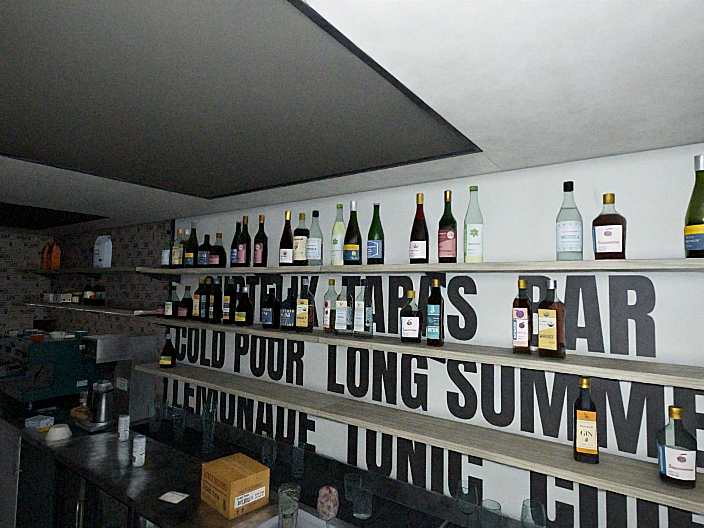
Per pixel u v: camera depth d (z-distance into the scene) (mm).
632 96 1007
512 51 826
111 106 1136
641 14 710
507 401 1602
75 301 3562
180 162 1647
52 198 2363
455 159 1521
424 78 939
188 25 775
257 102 1095
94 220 3169
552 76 920
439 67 891
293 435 2230
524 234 1603
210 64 911
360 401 1981
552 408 1509
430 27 755
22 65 929
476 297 1697
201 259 2513
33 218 3176
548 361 1318
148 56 883
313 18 731
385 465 1894
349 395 2033
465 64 877
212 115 1185
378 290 1974
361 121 1208
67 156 1595
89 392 3128
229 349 2581
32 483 2571
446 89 989
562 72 902
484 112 1113
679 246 1326
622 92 988
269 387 2222
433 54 842
